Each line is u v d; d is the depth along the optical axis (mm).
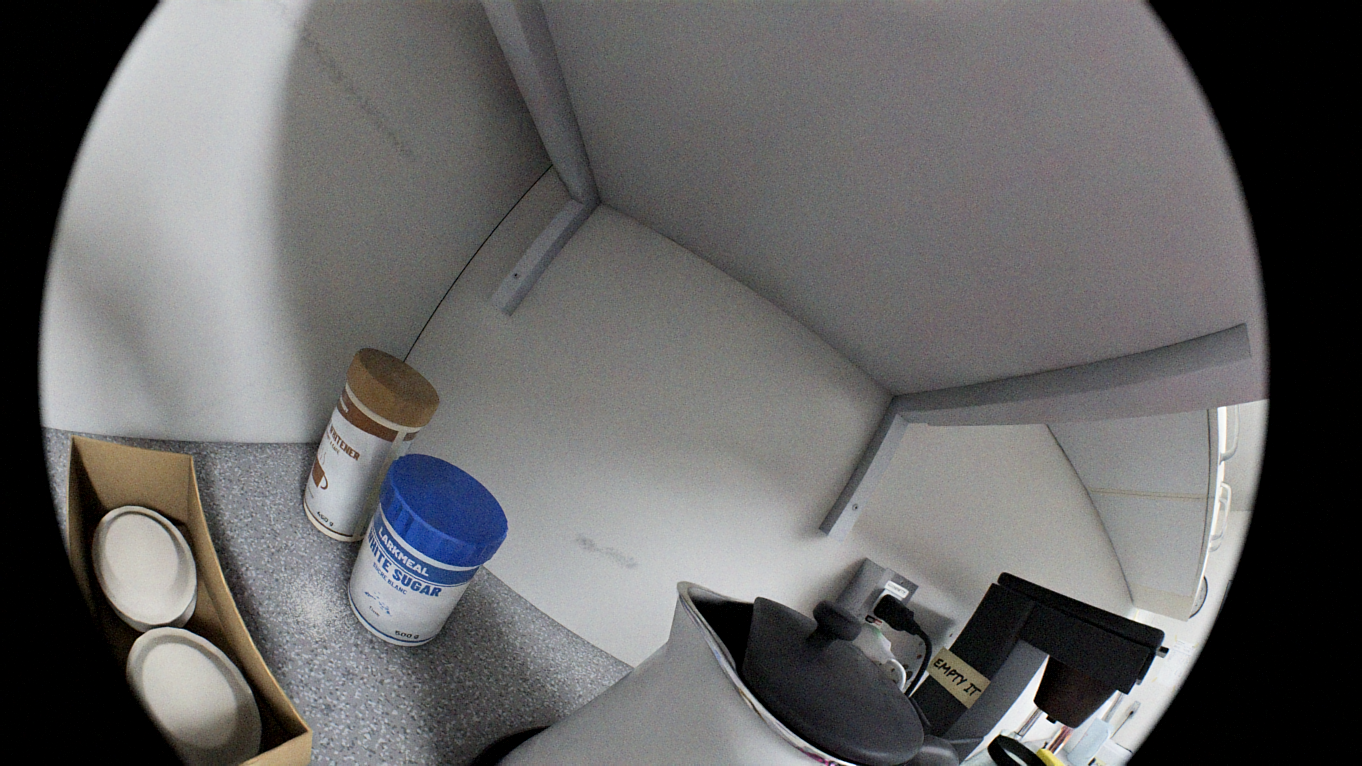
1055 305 102
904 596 261
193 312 93
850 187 161
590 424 352
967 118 78
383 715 96
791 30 96
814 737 53
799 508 331
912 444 333
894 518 322
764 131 165
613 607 322
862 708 64
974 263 135
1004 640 154
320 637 111
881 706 67
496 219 383
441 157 254
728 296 367
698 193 264
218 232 94
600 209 389
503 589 314
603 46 158
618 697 105
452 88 208
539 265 360
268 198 123
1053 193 67
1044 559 282
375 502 225
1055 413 126
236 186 92
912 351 249
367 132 170
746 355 357
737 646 156
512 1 118
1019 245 101
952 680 174
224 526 99
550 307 373
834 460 336
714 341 360
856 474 322
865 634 245
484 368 366
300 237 168
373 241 242
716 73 143
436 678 156
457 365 368
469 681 173
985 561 299
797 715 61
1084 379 98
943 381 246
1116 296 60
